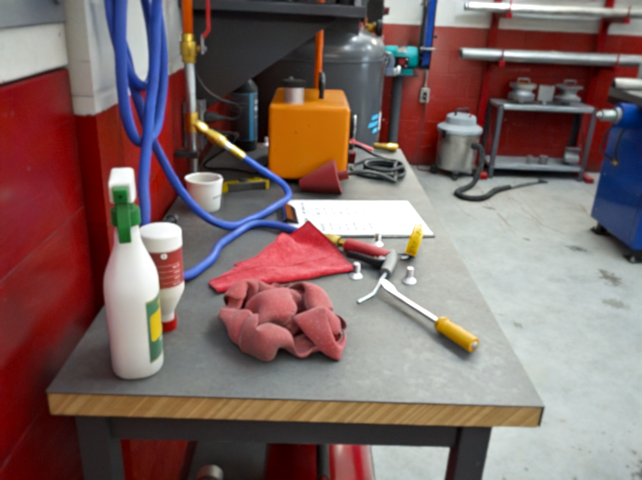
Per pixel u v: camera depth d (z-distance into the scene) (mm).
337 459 1216
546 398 2183
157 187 1208
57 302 807
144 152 873
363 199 1409
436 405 709
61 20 768
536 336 2591
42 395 771
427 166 5188
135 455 1117
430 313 874
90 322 936
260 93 2091
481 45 4820
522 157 5153
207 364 757
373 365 771
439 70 4893
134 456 1110
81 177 877
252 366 757
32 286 731
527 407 712
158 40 874
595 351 2499
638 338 2614
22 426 718
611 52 4853
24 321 713
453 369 771
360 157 1781
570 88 4679
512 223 3925
